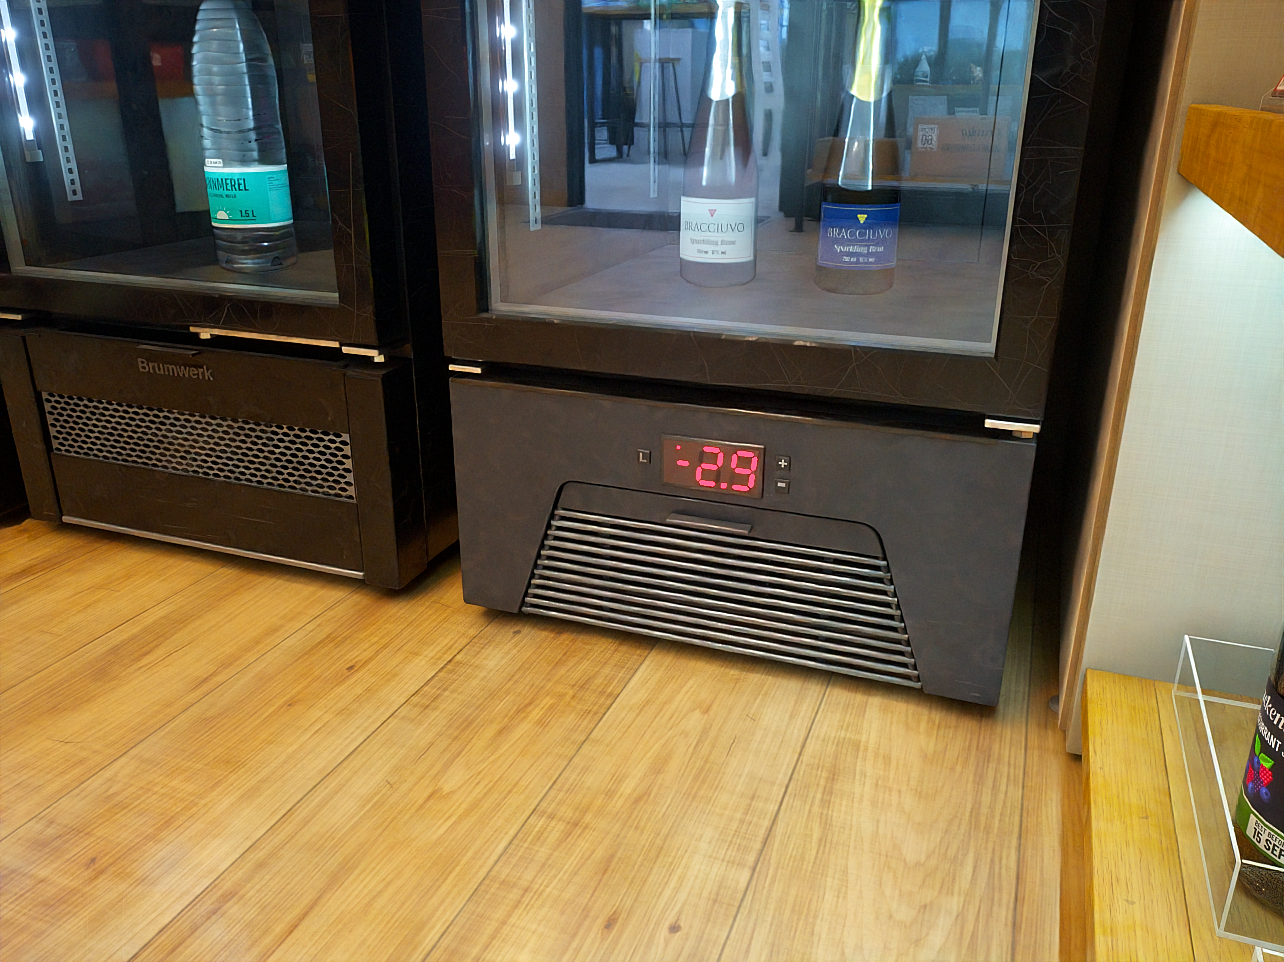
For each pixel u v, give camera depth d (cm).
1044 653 105.3
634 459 97.3
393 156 102.0
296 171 161.8
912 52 124.6
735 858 77.3
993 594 89.1
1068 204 76.6
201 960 68.3
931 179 128.5
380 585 113.9
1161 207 72.5
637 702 96.6
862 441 88.7
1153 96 84.8
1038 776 86.6
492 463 103.2
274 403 111.2
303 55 154.6
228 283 114.6
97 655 104.2
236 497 117.7
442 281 97.8
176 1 136.9
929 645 92.8
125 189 133.2
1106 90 135.9
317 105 155.9
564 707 95.8
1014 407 82.9
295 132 159.5
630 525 100.4
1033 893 74.2
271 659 103.6
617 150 123.3
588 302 106.3
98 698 97.0
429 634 108.4
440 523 119.3
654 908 72.6
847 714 95.0
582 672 101.5
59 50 122.1
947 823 81.1
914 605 92.0
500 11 94.1
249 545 119.5
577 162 113.5
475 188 94.0
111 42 128.5
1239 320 72.4
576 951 69.0
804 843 78.9
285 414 111.1
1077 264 144.1
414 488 113.2
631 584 103.0
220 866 76.4
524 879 75.2
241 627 109.6
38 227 122.5
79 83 125.1
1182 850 64.5
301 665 102.6
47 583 119.0
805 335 88.9
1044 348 80.6
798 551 94.9
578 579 104.7
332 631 108.9
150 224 137.6
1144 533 79.5
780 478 92.6
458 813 81.9
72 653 104.6
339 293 102.5
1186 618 80.5
